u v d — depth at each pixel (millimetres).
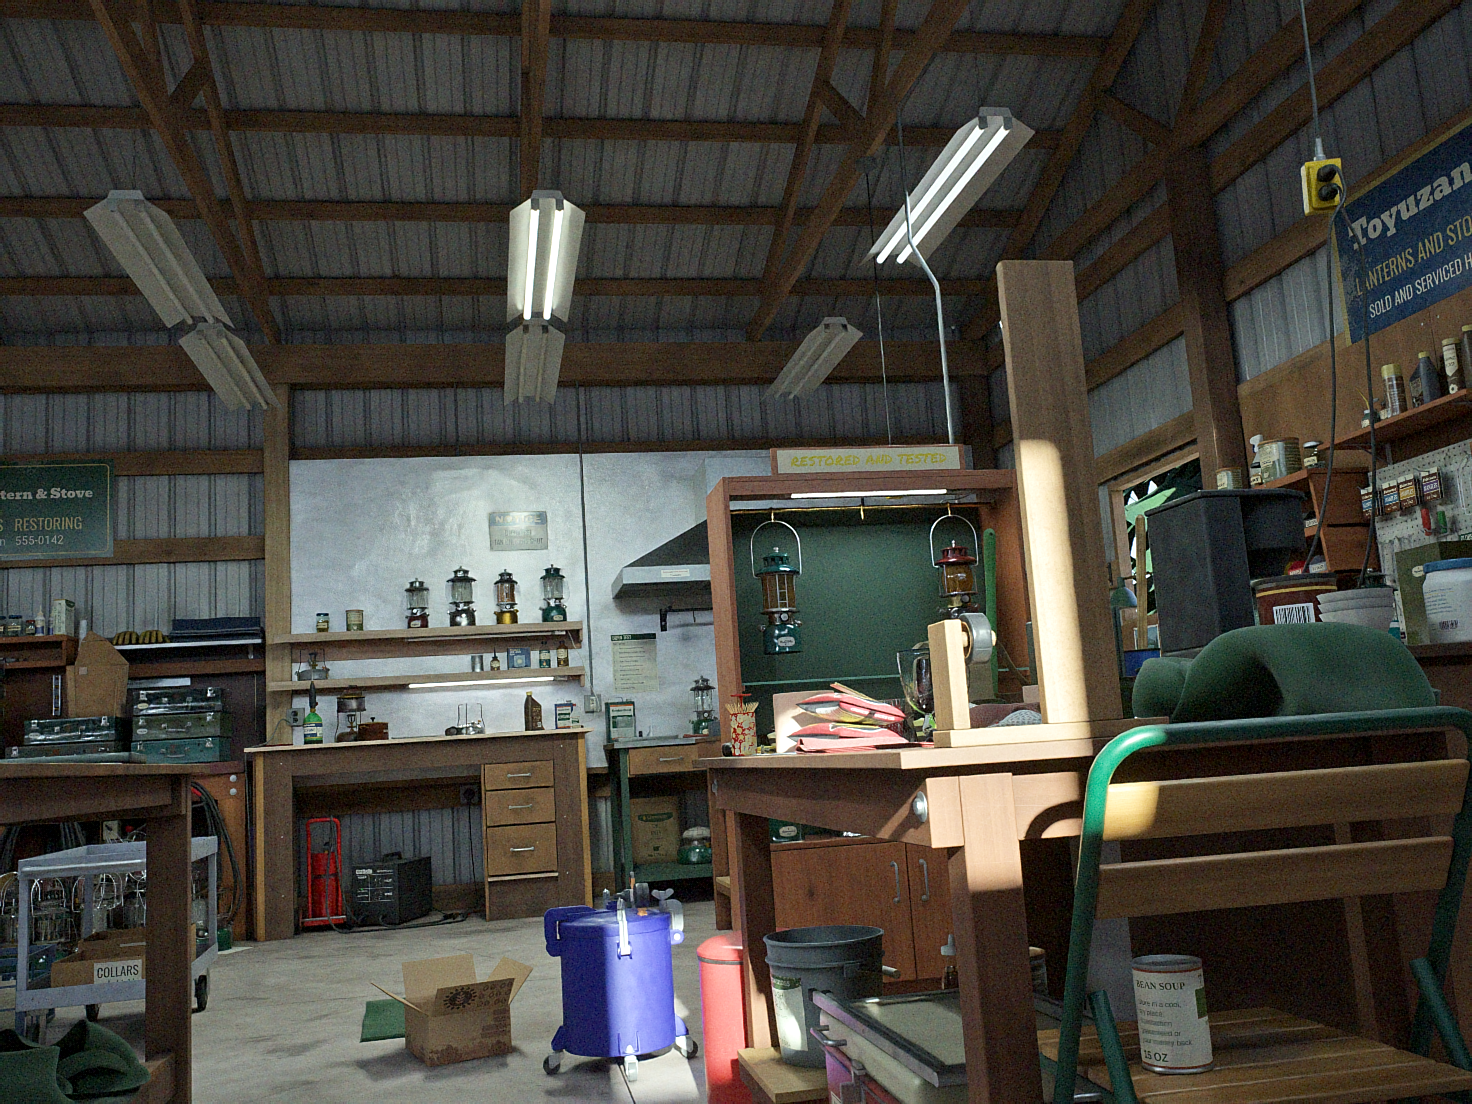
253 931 7103
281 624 7519
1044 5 6430
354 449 7896
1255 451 5478
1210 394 5702
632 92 6619
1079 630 1451
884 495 4511
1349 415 4977
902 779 1513
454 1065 3576
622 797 7018
